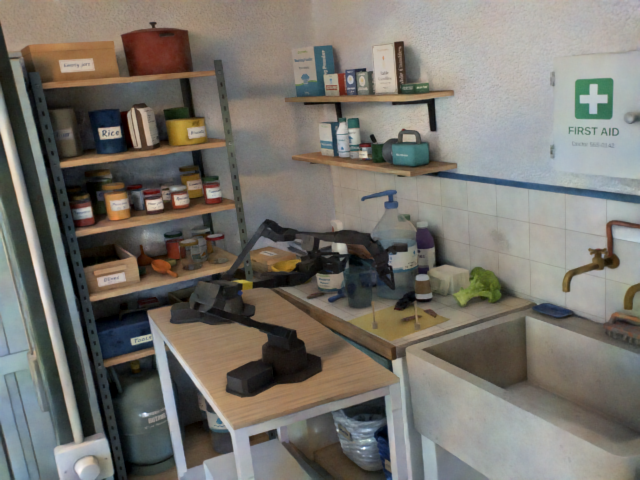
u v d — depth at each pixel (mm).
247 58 3173
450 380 1982
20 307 1221
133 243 3085
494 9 2328
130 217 2718
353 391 1849
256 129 3266
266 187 3353
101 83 2476
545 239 2356
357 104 3161
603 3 1982
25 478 2540
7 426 2470
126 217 2687
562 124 2018
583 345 2168
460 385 1947
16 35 2698
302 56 3140
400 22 2763
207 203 2880
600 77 1876
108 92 2903
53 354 1187
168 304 2952
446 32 2551
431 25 2612
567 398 2275
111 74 2531
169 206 2885
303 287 2860
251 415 1763
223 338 2294
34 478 2562
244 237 2871
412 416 2287
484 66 2429
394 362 2253
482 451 1938
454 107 2607
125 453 2937
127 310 2809
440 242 2855
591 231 2185
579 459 1621
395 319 2414
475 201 2611
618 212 2084
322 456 3012
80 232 2544
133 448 2916
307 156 3252
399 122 2919
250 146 3268
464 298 2466
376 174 3140
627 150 1857
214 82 3119
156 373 2994
